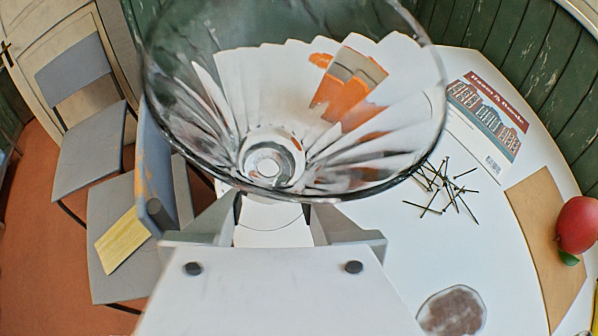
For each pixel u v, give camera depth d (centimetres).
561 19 24.0
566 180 32.5
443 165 34.0
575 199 21.3
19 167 118.9
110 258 50.5
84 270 85.7
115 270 49.7
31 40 47.1
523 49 42.9
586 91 24.9
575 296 17.7
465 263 25.8
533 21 34.5
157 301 5.2
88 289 80.6
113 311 77.5
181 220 59.0
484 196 31.0
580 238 17.9
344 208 30.4
